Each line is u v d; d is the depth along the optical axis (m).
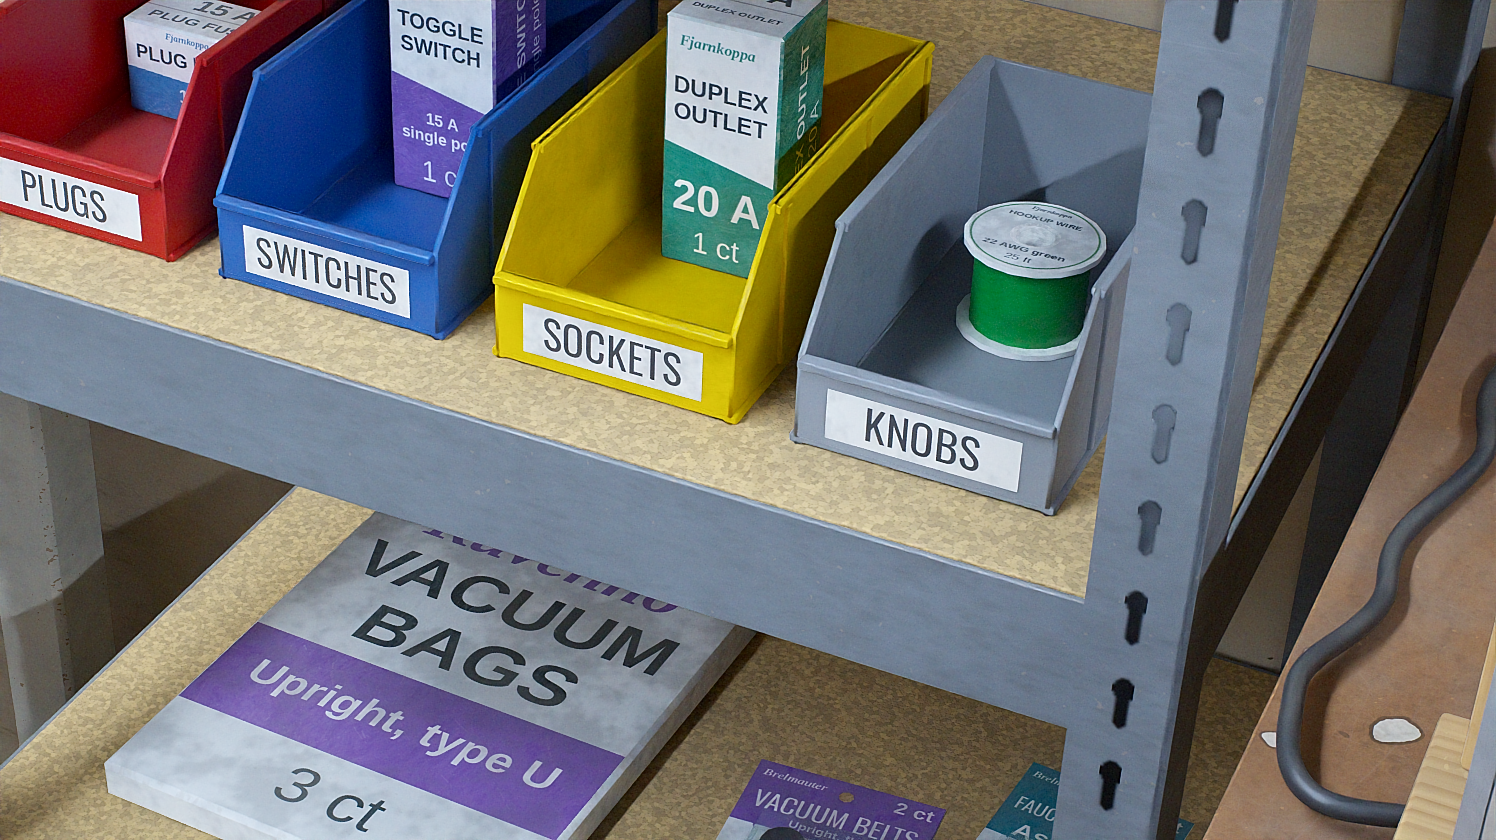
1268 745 0.791
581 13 1.192
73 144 1.181
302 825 1.327
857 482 0.998
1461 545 0.877
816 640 1.005
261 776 1.355
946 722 1.444
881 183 1.025
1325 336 1.095
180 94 1.192
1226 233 0.844
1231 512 0.991
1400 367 1.324
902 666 0.994
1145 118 1.100
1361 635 0.823
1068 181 1.130
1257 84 0.814
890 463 1.003
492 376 1.047
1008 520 0.982
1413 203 1.209
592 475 1.011
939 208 1.104
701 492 0.993
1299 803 0.770
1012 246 1.057
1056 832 0.998
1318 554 1.441
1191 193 0.842
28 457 1.689
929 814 1.382
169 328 1.069
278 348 1.058
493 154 1.063
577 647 1.450
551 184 1.058
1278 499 1.062
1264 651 1.498
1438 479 0.907
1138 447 0.898
